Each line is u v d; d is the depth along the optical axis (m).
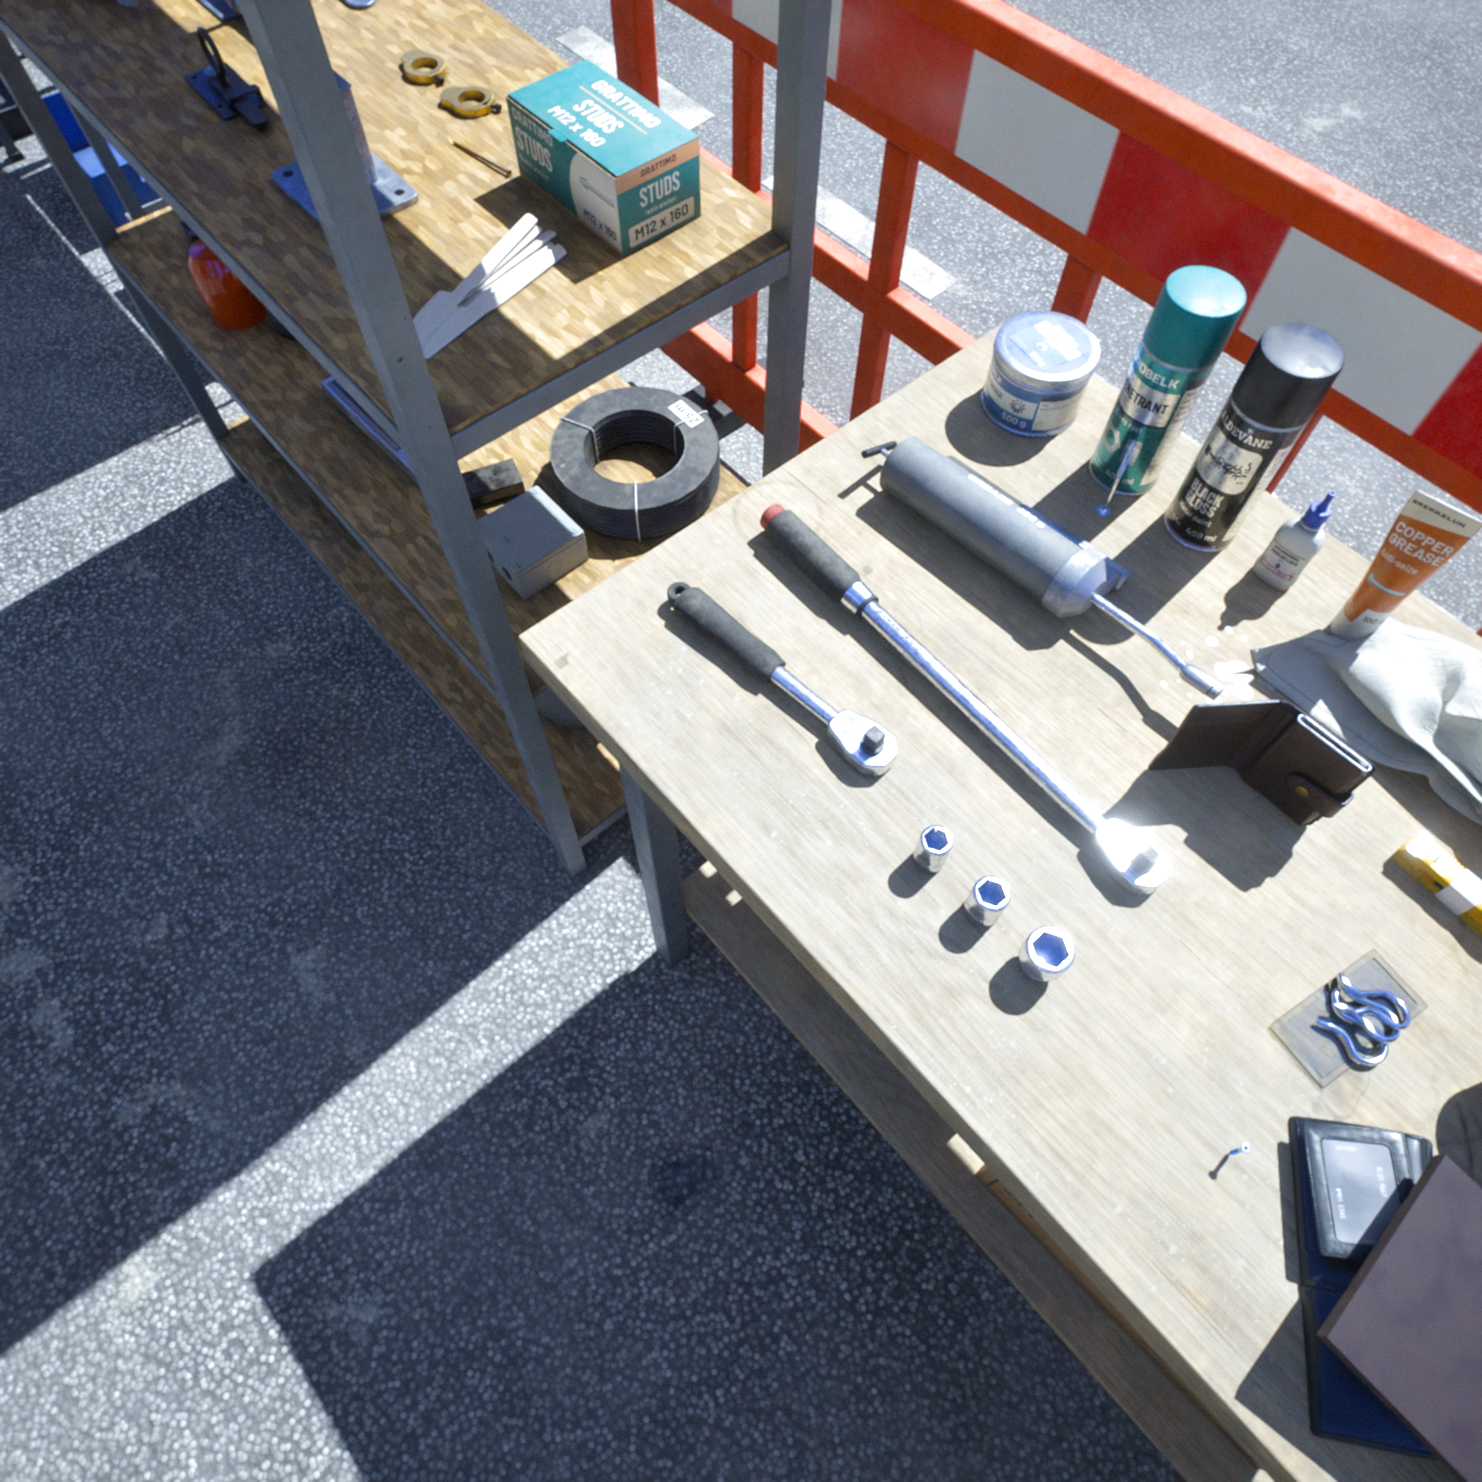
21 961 1.647
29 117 1.497
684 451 1.371
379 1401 1.359
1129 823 0.808
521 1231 1.459
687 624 0.899
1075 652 0.887
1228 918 0.770
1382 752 0.836
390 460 1.444
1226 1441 1.176
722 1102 1.547
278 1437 1.339
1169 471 0.991
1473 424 1.021
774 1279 1.431
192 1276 1.429
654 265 0.993
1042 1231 1.229
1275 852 0.796
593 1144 1.517
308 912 1.690
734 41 1.502
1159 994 0.741
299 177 1.046
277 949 1.659
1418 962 0.754
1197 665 0.881
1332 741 0.735
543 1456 1.330
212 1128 1.525
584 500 1.332
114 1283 1.424
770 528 0.921
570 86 1.001
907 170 1.407
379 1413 1.352
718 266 0.993
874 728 0.806
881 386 1.748
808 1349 1.390
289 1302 1.414
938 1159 1.322
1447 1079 0.713
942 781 0.825
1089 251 1.245
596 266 0.992
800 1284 1.428
